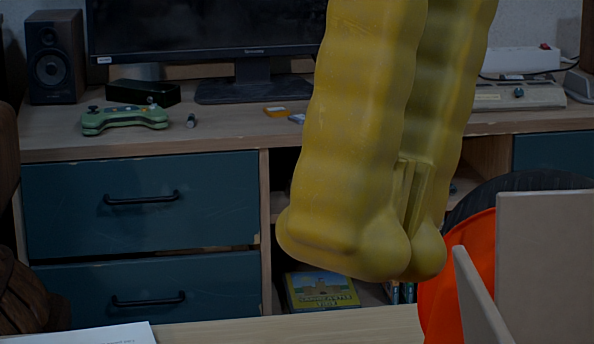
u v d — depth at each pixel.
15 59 2.129
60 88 1.978
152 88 1.973
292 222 0.348
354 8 0.337
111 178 1.773
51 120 1.896
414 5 0.337
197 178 1.800
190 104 1.987
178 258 1.845
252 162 1.807
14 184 1.467
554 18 2.301
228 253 1.865
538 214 0.289
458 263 0.262
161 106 1.956
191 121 1.828
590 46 2.180
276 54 2.040
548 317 0.294
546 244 0.291
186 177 1.796
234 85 2.072
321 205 0.342
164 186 1.794
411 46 0.343
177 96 1.984
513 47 2.254
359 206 0.337
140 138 1.782
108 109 1.857
